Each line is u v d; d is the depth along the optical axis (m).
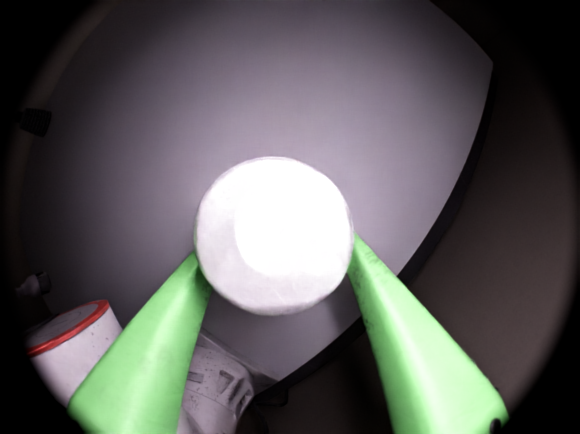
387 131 0.203
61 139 0.195
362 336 0.598
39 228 0.214
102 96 0.191
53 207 0.209
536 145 0.223
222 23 0.185
